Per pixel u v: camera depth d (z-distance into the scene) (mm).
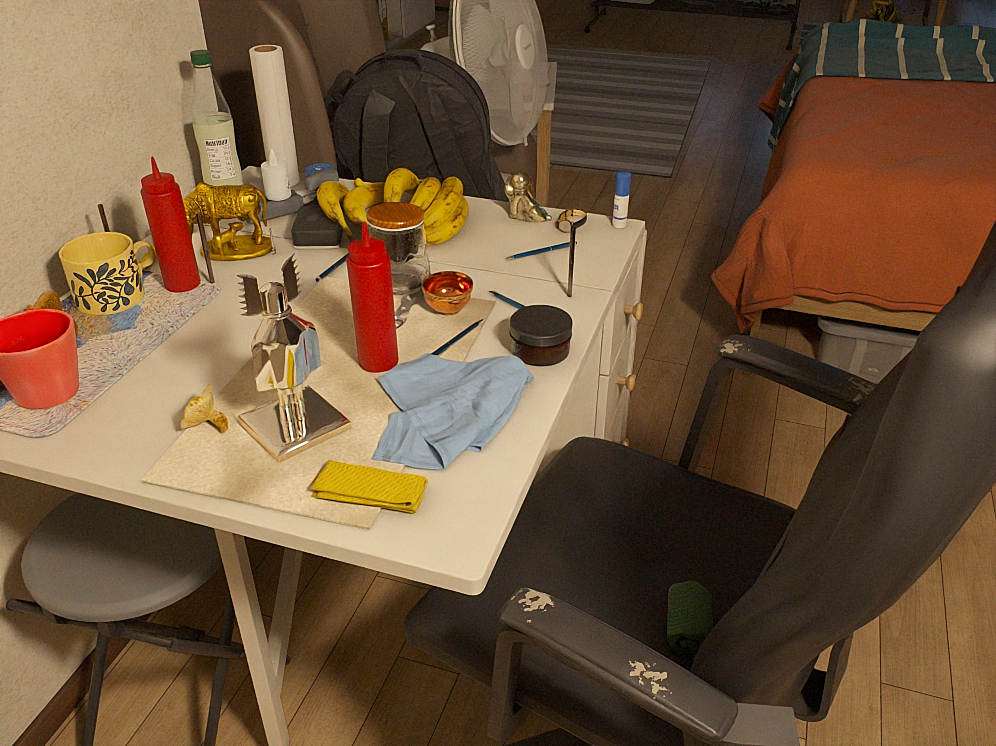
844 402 1258
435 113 1901
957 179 2083
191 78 1644
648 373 2501
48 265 1399
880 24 2999
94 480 1045
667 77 4651
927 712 1631
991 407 611
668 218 3305
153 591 1279
